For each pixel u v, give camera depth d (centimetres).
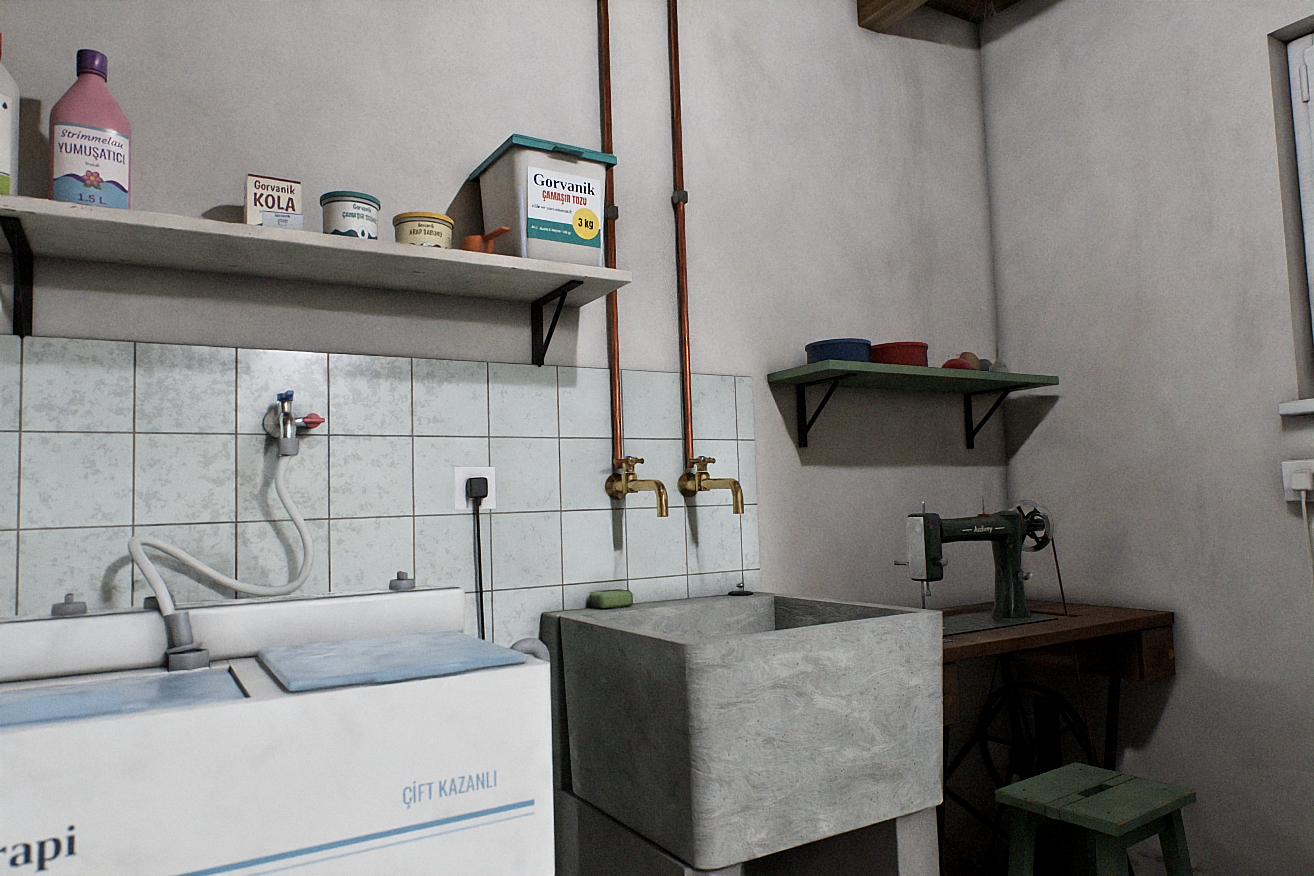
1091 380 230.0
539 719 114.8
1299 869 188.0
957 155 252.5
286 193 149.7
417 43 173.1
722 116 210.2
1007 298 252.5
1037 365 243.9
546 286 167.8
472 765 109.8
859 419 224.9
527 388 178.1
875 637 145.8
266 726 98.4
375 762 104.0
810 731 137.9
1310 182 193.9
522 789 112.8
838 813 140.1
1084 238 232.0
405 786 105.5
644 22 201.0
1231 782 199.8
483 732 110.8
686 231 202.2
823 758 139.0
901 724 147.9
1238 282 199.4
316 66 162.8
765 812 132.8
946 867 227.8
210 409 148.4
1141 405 218.5
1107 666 210.8
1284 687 190.8
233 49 155.7
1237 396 199.4
